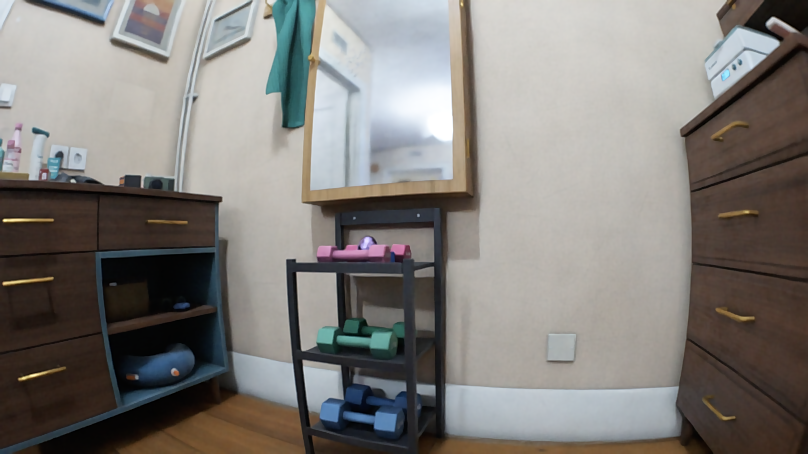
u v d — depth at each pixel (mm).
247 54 1215
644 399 888
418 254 1061
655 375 891
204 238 1087
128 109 1017
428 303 1062
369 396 1007
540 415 974
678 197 849
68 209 571
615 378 926
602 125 896
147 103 1108
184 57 1246
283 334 1215
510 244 989
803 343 327
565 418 955
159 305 1017
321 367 1179
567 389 965
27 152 585
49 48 540
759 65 369
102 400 644
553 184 947
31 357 438
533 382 992
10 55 366
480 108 986
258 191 1212
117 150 1005
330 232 1136
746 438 441
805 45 236
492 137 983
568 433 954
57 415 482
